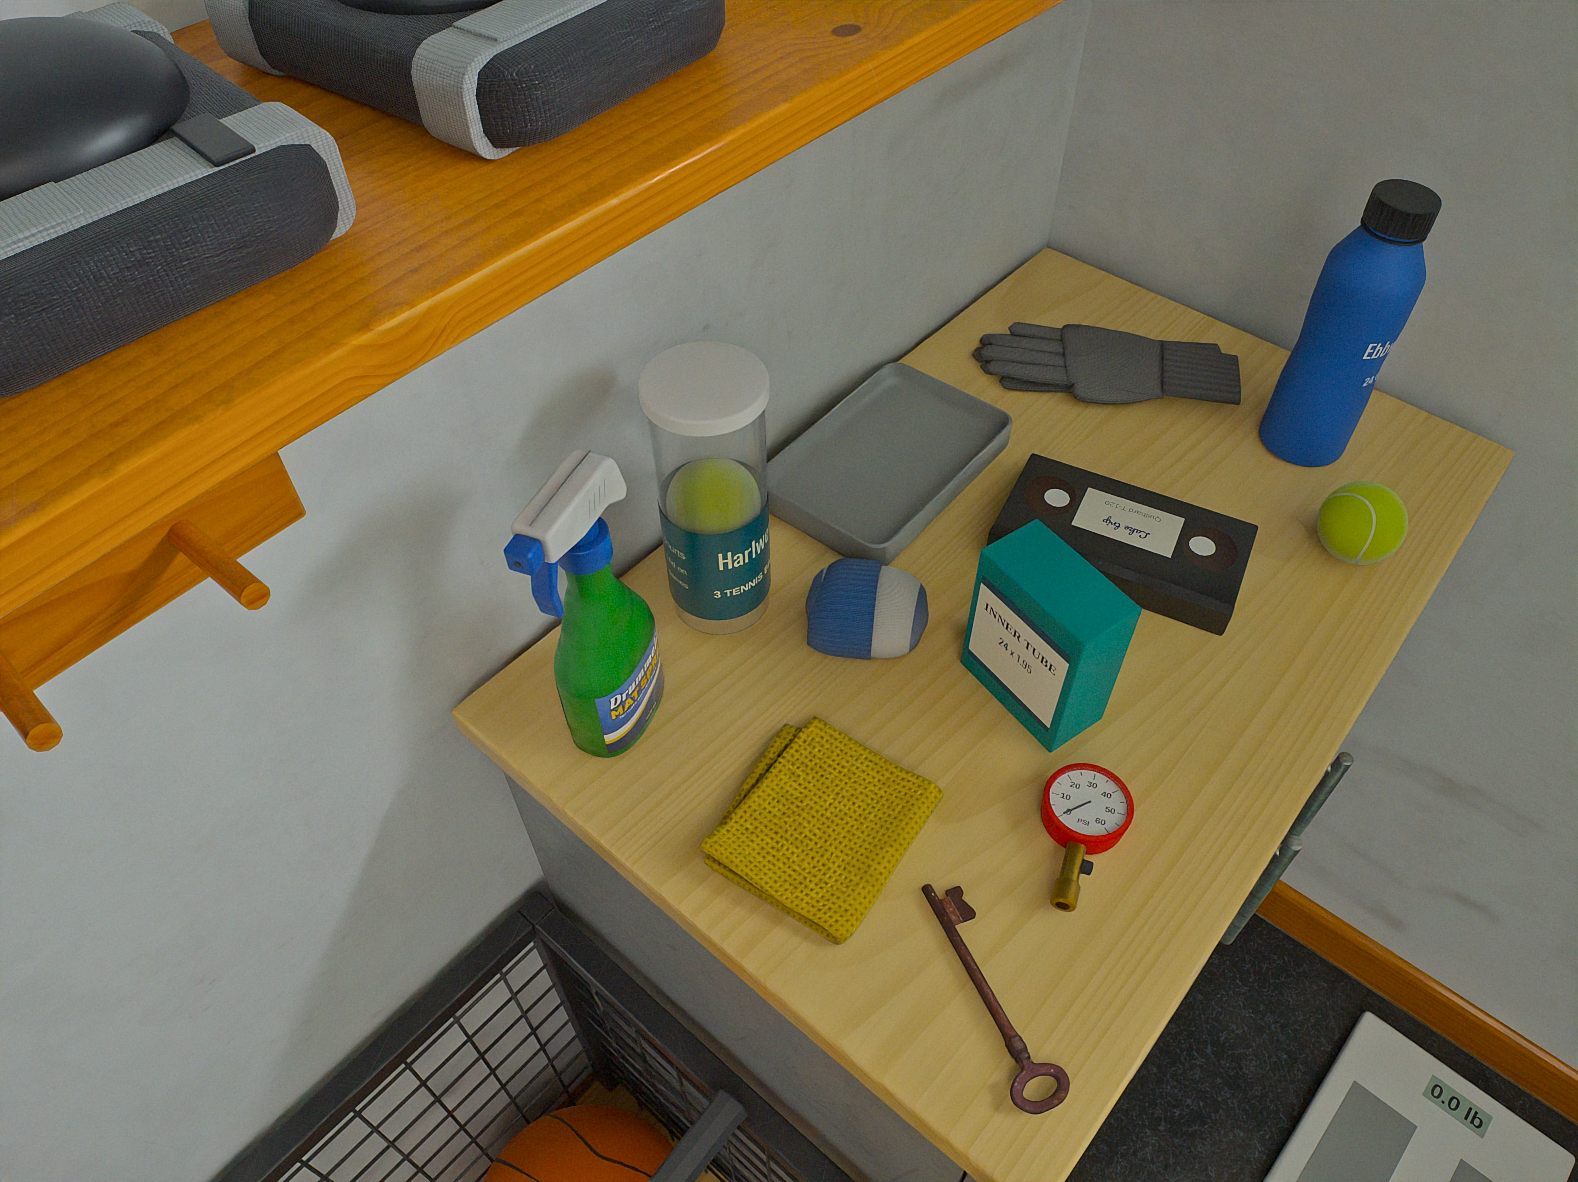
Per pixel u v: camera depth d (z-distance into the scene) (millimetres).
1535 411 939
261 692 643
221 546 548
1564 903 1229
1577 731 1092
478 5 353
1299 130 937
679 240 728
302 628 643
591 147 356
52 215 266
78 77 283
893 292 982
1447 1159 1349
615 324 721
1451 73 832
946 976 640
